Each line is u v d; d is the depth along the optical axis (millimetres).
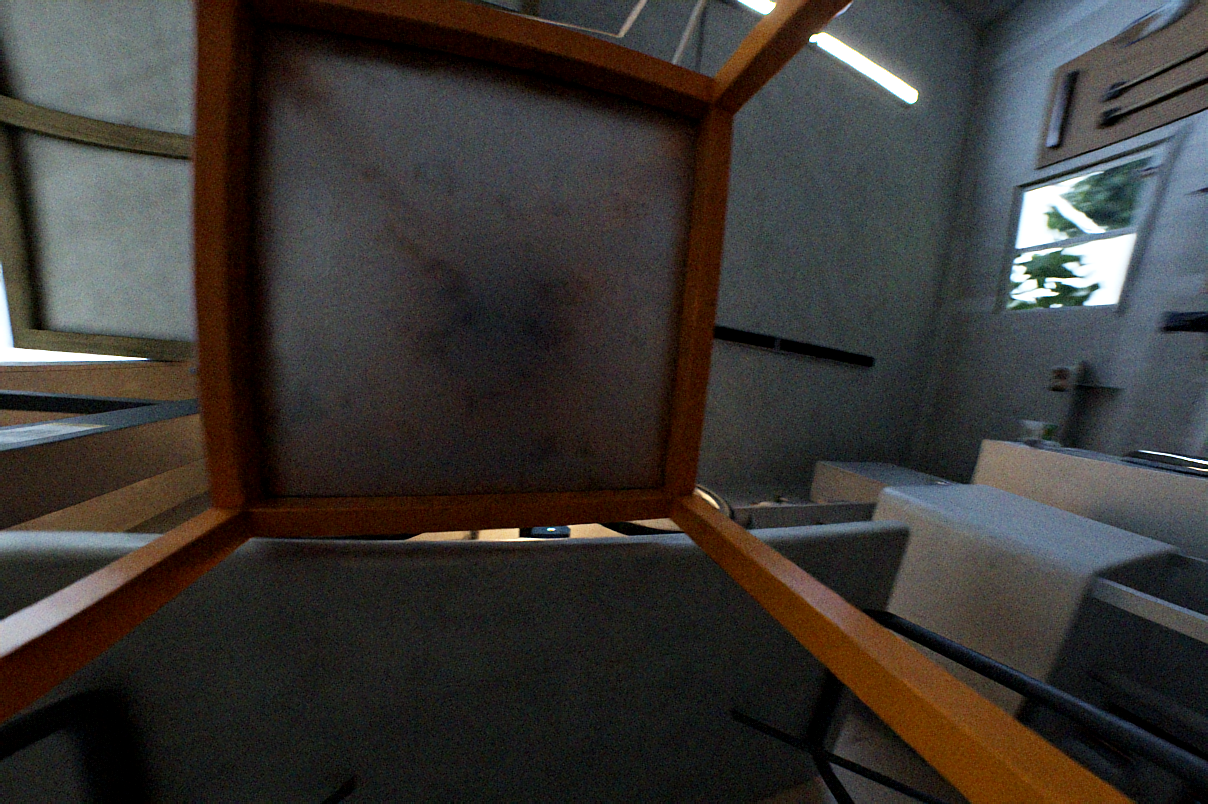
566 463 359
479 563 330
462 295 304
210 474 245
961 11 2513
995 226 2596
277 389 274
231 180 221
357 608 303
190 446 626
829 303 2623
